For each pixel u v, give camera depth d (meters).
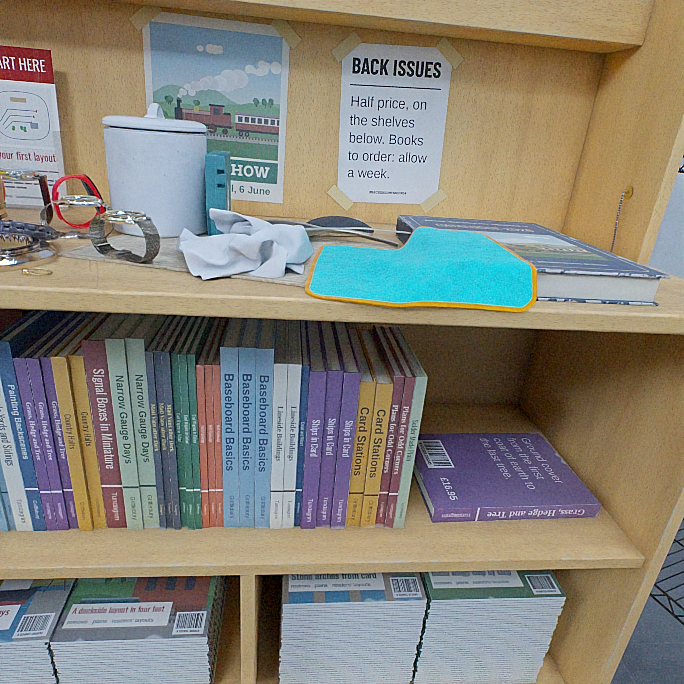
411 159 0.816
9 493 0.602
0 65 0.688
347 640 0.749
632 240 0.709
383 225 0.839
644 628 1.059
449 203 0.851
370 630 0.744
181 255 0.543
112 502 0.626
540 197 0.861
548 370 0.921
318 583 0.742
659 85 0.666
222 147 0.784
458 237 0.592
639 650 1.011
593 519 0.725
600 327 0.484
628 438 0.703
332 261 0.560
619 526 0.716
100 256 0.514
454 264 0.474
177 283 0.458
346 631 0.741
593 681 0.762
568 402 0.853
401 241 0.715
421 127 0.798
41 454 0.585
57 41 0.710
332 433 0.614
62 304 0.428
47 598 0.736
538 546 0.667
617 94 0.752
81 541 0.617
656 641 1.033
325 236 0.714
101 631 0.701
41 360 0.542
